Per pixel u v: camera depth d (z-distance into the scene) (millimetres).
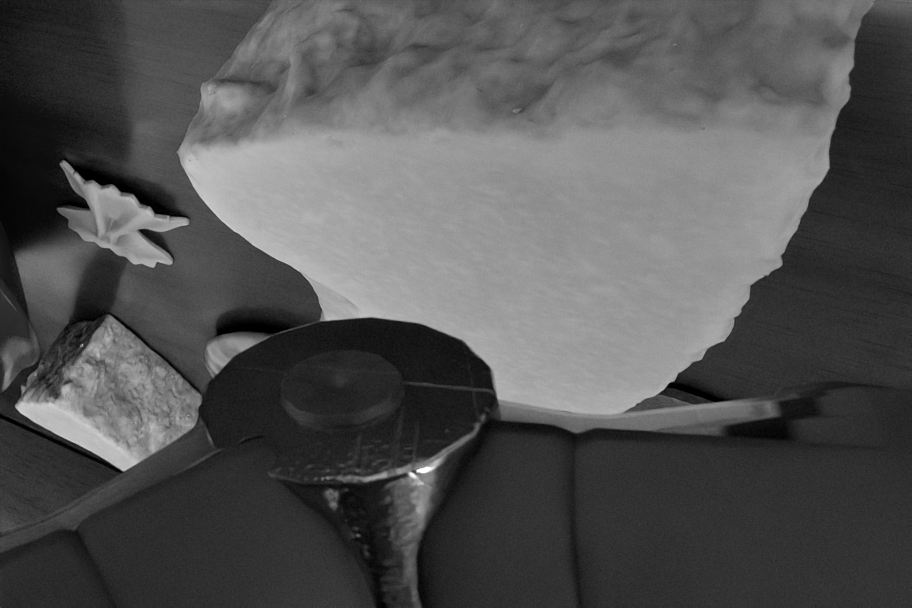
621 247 76
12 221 261
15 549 50
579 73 69
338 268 105
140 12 142
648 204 70
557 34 74
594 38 71
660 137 63
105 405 292
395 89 79
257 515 50
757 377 149
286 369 60
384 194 86
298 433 54
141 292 261
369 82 82
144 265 241
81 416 285
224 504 51
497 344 102
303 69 90
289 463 52
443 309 101
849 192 106
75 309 311
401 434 52
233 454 53
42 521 57
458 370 55
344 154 83
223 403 58
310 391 56
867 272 116
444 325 104
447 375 55
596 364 95
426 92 78
